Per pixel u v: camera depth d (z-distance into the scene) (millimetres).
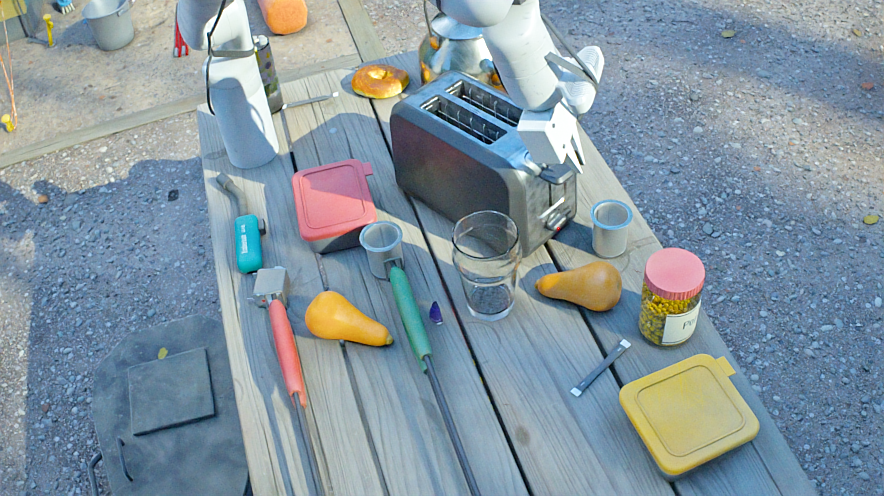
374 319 1202
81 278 2347
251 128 1408
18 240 2485
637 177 2470
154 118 2868
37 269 2387
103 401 1862
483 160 1167
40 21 3545
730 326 2055
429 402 1096
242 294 1254
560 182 1156
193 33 1225
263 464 1042
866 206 2310
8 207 2606
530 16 907
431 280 1247
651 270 1067
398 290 1164
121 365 1937
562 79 962
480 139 1259
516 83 955
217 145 1519
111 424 1815
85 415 1997
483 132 1231
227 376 1898
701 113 2664
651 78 2811
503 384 1107
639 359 1117
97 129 2859
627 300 1191
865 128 2557
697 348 1120
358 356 1158
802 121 2605
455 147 1195
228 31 1276
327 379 1133
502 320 1184
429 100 1267
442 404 1038
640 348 1129
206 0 1084
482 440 1048
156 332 2006
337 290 1247
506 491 994
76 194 2624
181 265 2350
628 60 2899
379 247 1272
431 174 1278
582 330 1160
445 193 1276
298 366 1128
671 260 1076
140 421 1802
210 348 1960
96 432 1814
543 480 1000
